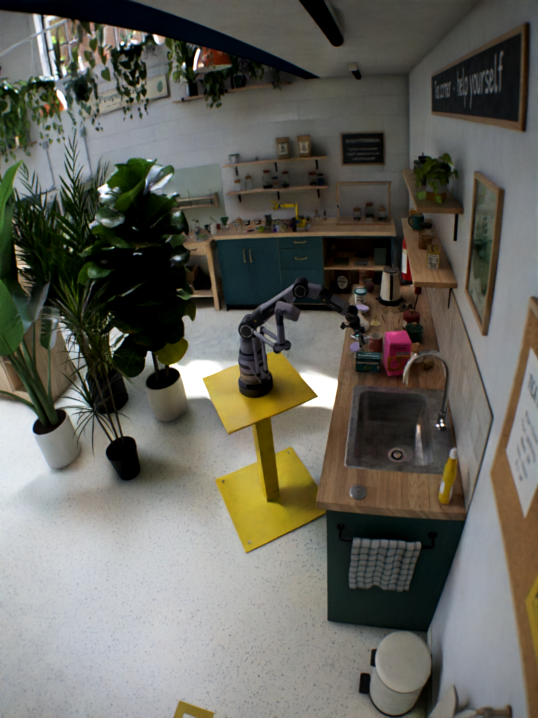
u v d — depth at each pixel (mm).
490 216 1150
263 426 2356
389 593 1690
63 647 1863
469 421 1407
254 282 4857
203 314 5196
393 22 1442
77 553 2398
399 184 4440
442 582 1566
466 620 1160
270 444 2439
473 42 1190
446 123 1872
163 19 1077
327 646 1827
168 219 2958
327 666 1742
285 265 4654
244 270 4819
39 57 4593
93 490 2865
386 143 4254
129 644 1895
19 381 3910
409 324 2309
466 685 1023
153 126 4799
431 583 1586
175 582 2211
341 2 1134
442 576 1546
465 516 1346
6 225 2500
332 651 1802
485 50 1017
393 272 2644
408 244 2237
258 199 4971
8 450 3318
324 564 2228
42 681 1693
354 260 4702
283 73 4147
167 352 3077
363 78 3967
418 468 1545
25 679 1692
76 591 2164
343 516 1495
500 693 753
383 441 1943
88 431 3462
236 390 2265
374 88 3991
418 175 1707
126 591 2168
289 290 1929
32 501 2791
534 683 570
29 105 3402
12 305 2330
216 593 2139
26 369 2804
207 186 5031
